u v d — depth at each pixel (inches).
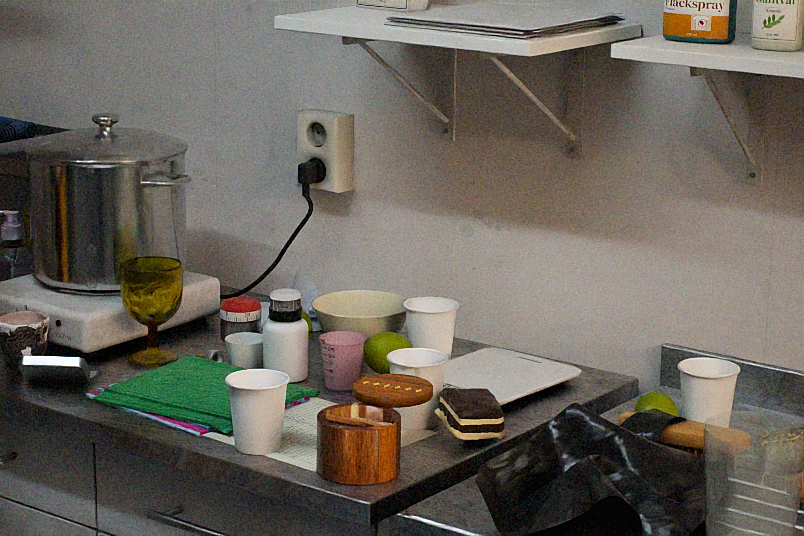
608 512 81.00
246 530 91.28
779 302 96.62
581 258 103.63
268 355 100.64
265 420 89.29
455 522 81.86
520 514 82.58
